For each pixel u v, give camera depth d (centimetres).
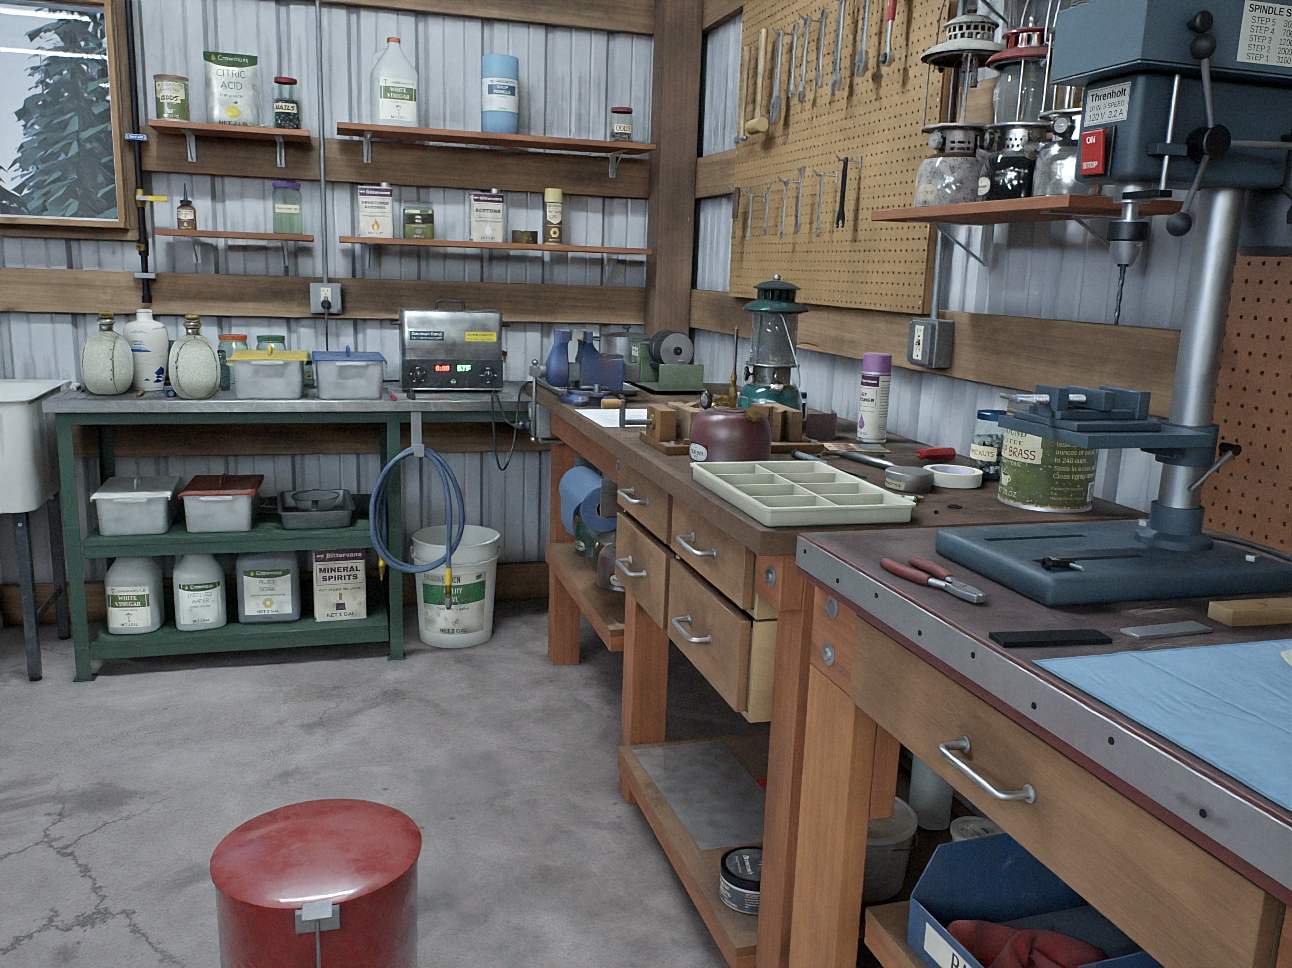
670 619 201.9
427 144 373.5
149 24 341.3
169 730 288.5
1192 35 112.3
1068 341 191.8
